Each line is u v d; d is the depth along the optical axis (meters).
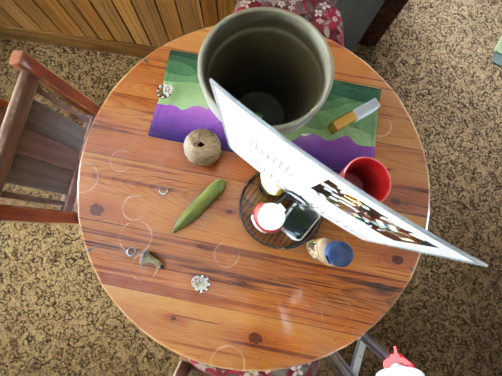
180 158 0.645
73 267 1.599
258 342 0.578
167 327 0.580
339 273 0.606
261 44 0.541
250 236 0.616
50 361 1.511
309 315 0.589
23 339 1.528
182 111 0.664
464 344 1.564
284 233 0.619
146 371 1.510
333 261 0.454
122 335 1.540
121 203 0.624
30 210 0.723
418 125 1.792
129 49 1.774
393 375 0.343
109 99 0.668
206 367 0.804
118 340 1.535
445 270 1.634
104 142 0.648
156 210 0.623
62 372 1.502
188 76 0.680
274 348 0.577
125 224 0.616
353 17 1.286
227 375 0.802
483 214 1.697
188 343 0.575
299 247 0.614
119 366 1.512
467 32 1.920
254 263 0.606
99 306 1.565
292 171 0.302
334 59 0.697
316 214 0.550
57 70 1.815
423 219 0.630
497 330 1.580
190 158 0.585
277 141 0.244
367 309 0.593
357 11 1.250
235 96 0.643
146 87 0.675
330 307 0.593
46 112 0.743
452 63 1.876
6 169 0.655
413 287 1.613
